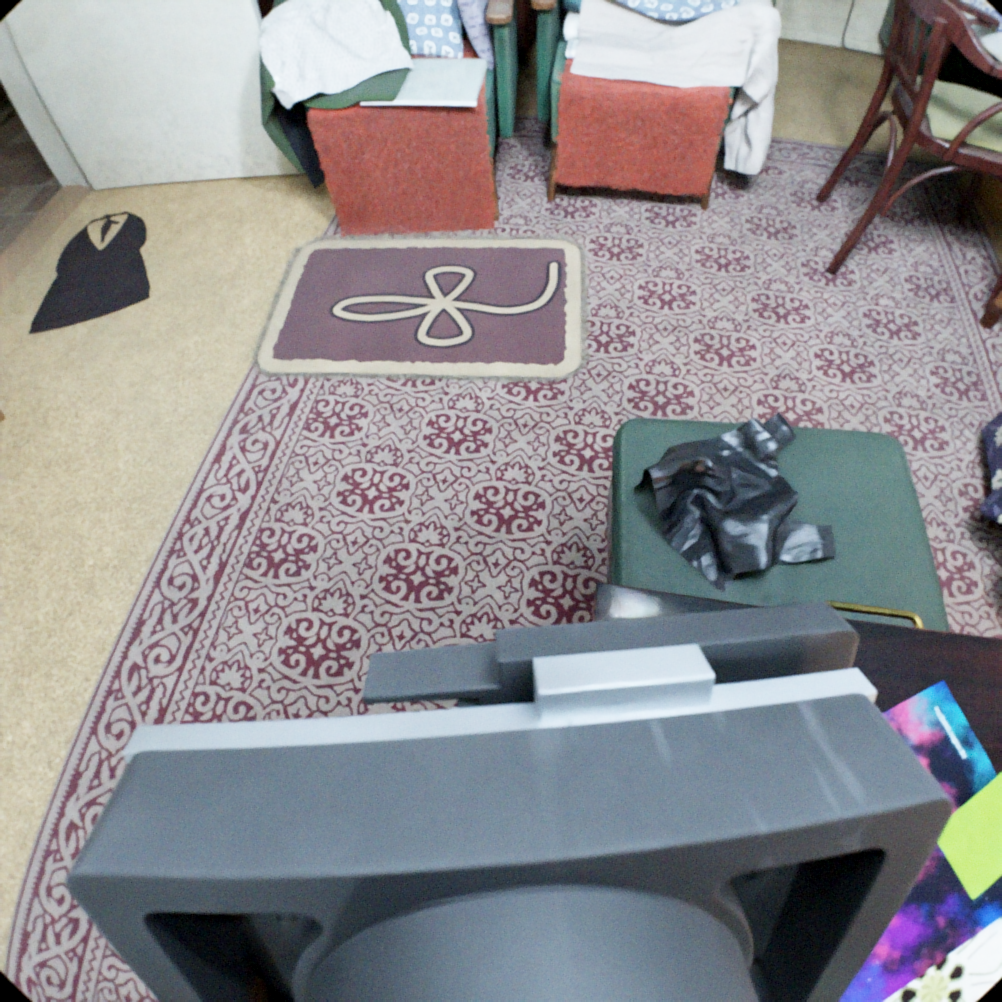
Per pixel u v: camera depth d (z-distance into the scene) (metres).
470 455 1.410
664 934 0.056
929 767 0.499
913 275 1.679
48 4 1.472
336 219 1.907
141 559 1.312
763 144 1.654
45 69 1.685
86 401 1.567
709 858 0.059
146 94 1.797
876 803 0.060
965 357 1.510
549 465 1.386
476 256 1.767
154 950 0.062
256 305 1.721
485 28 1.510
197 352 1.636
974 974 0.402
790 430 0.880
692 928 0.059
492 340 1.588
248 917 0.081
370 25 1.487
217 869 0.057
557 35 1.721
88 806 1.039
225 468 1.422
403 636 1.194
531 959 0.052
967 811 0.476
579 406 1.470
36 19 1.511
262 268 1.808
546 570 1.253
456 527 1.314
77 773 1.071
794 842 0.059
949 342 1.539
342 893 0.058
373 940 0.058
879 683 0.542
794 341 1.553
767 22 1.388
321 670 1.165
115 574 1.295
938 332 1.558
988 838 0.462
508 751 0.070
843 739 0.068
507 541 1.291
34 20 1.513
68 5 1.493
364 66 1.519
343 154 1.635
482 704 0.082
